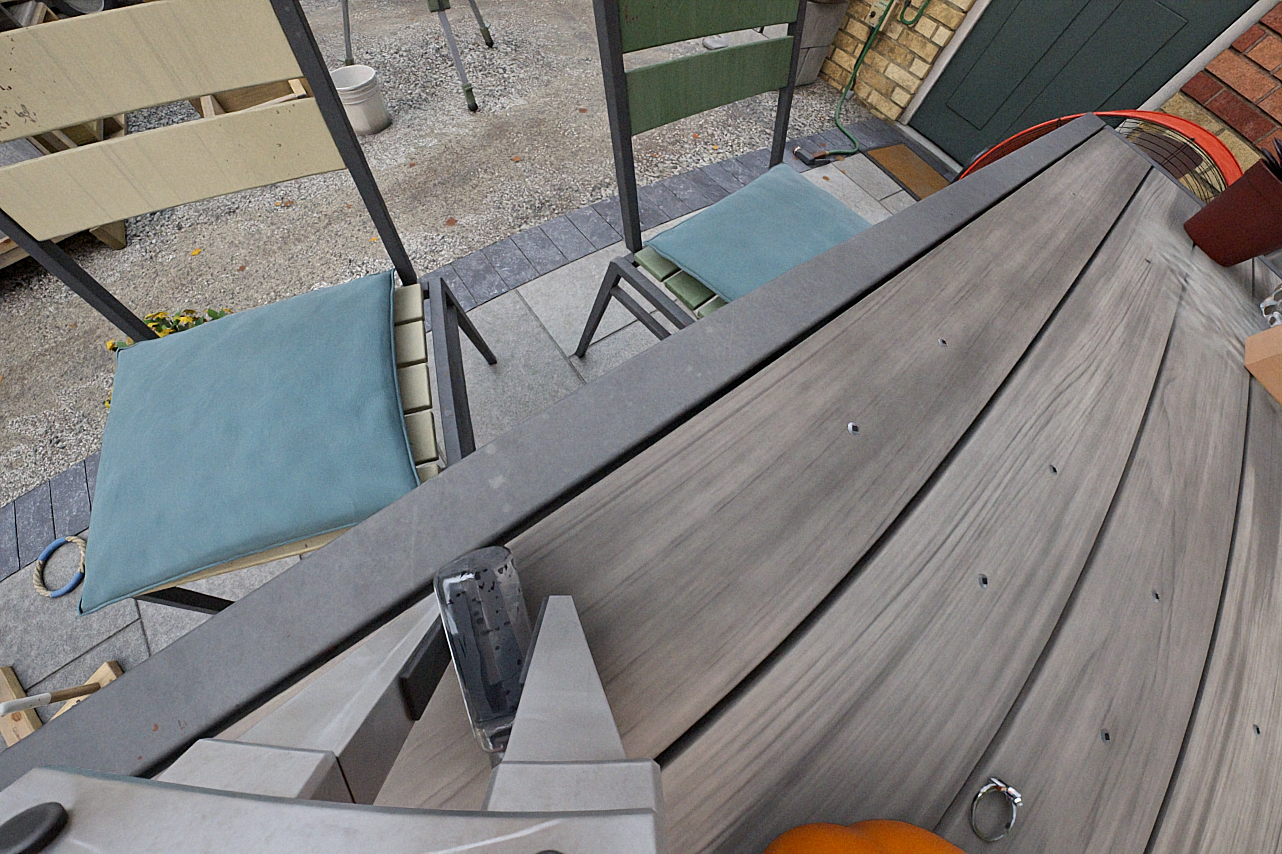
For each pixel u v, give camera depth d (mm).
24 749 78
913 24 1451
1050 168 308
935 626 130
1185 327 240
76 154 263
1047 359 195
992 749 116
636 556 128
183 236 1009
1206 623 142
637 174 1324
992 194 261
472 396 921
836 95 1855
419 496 127
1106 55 1072
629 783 50
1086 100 1188
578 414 145
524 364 971
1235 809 109
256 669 99
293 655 102
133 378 353
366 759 59
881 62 1648
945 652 126
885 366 173
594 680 74
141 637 620
